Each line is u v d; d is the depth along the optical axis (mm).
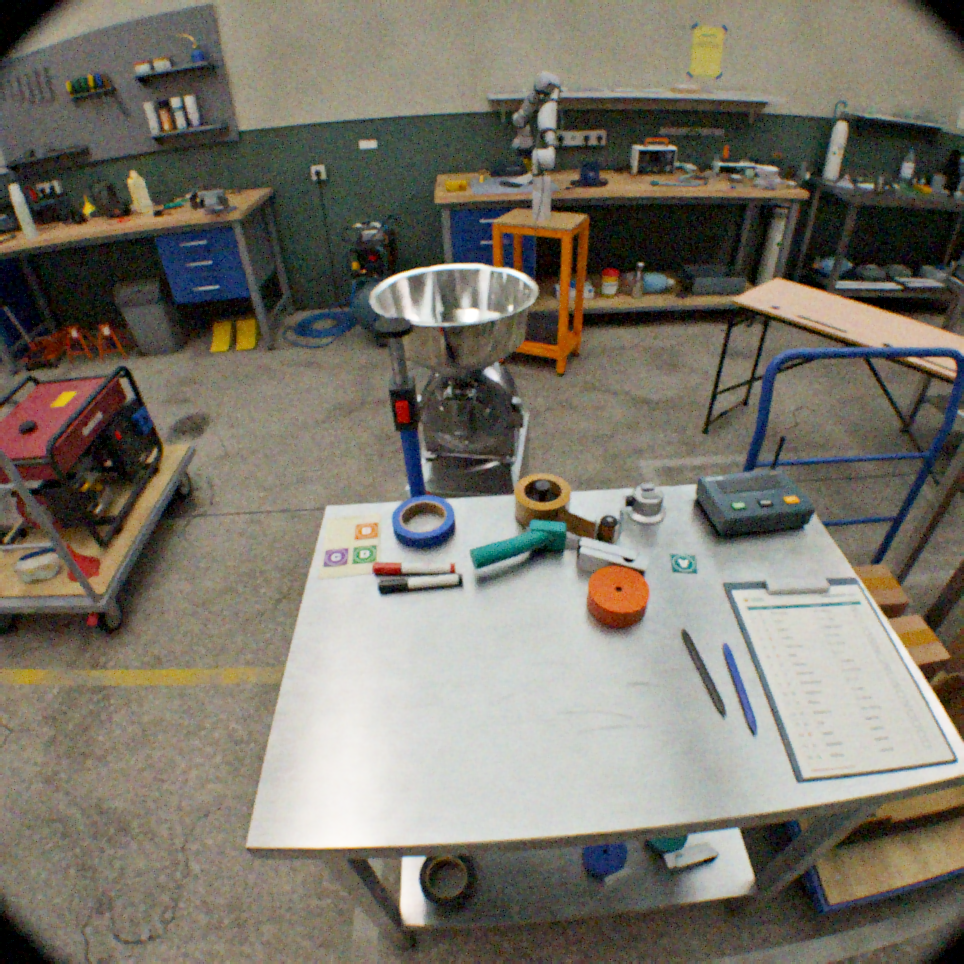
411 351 1288
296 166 3515
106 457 2162
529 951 1159
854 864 1079
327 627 837
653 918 1199
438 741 695
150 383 3338
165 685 1716
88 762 1505
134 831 1359
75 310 3990
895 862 1068
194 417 2995
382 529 1001
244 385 3256
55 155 3280
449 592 883
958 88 3243
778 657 764
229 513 2363
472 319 1540
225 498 2443
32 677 1726
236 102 3241
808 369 3211
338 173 3563
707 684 737
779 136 3514
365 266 3348
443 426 1642
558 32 3114
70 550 1766
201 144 3357
